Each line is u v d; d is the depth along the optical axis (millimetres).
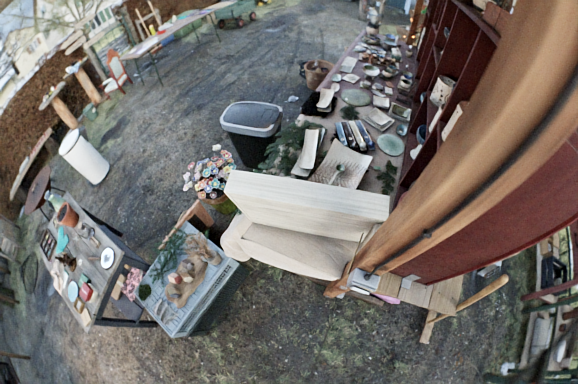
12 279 1341
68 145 1447
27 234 1729
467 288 1444
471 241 383
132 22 3015
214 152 2120
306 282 1556
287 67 2820
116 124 2537
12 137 1461
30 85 1431
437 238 264
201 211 1422
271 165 989
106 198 1937
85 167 1755
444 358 1211
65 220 852
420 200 237
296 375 1253
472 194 165
